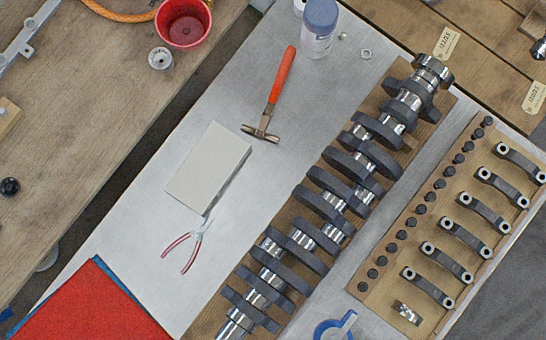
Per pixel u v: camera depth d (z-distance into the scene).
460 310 1.912
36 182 1.916
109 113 1.934
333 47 1.981
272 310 1.890
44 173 1.918
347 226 1.820
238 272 1.827
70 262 1.925
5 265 1.895
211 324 1.887
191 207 1.879
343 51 1.980
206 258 1.926
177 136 1.958
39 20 1.936
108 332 1.900
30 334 1.900
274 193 1.942
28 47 1.929
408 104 1.789
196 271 1.922
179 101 2.465
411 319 1.869
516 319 2.748
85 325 1.903
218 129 1.899
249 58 1.978
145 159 2.446
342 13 1.990
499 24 2.182
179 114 2.461
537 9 2.144
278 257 1.826
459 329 2.745
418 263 1.914
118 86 1.941
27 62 1.947
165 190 1.883
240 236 1.931
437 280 1.909
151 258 1.926
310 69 1.975
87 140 1.927
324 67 1.976
